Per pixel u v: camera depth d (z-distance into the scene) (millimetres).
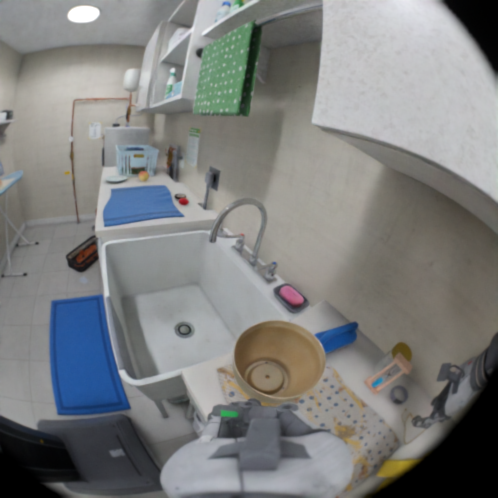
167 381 360
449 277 202
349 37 99
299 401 252
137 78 1645
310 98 500
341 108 137
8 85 925
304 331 310
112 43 1503
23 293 1124
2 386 347
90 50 1431
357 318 430
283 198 672
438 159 71
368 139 133
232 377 305
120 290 843
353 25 88
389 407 170
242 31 357
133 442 411
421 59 50
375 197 386
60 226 2191
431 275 249
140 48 1723
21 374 540
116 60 1677
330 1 89
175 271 961
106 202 1005
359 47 96
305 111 530
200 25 522
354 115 128
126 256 799
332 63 128
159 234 903
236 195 919
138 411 696
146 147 1815
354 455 89
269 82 632
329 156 491
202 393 270
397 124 96
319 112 159
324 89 147
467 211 163
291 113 580
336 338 359
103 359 940
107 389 761
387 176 349
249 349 332
